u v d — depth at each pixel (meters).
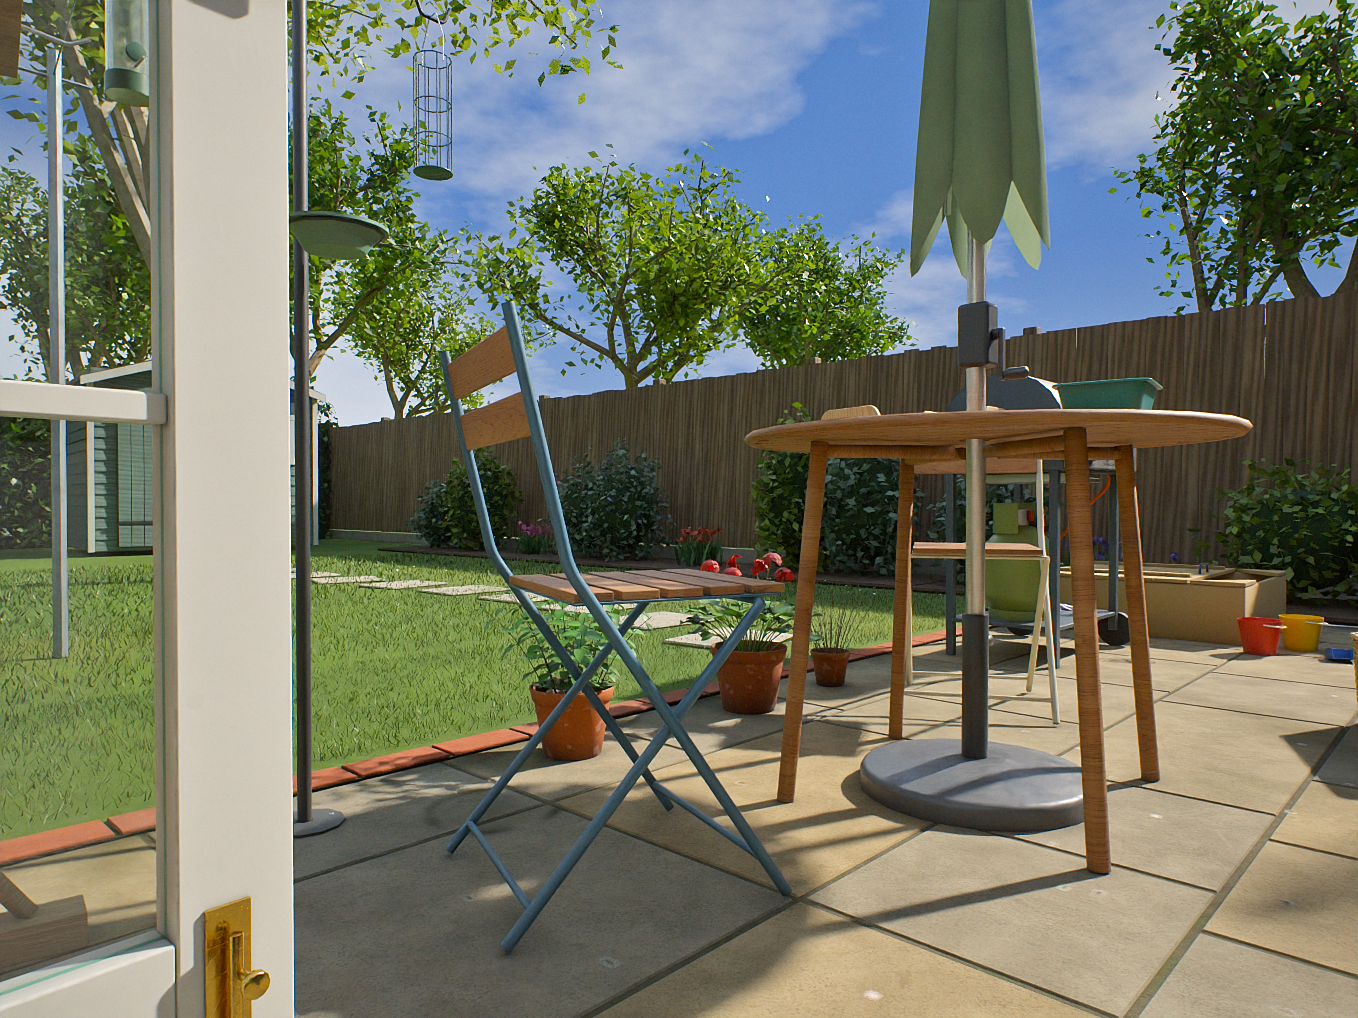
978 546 1.766
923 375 6.927
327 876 1.378
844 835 1.546
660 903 1.284
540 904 1.149
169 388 0.687
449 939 1.179
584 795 1.758
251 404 0.731
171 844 0.695
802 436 1.650
